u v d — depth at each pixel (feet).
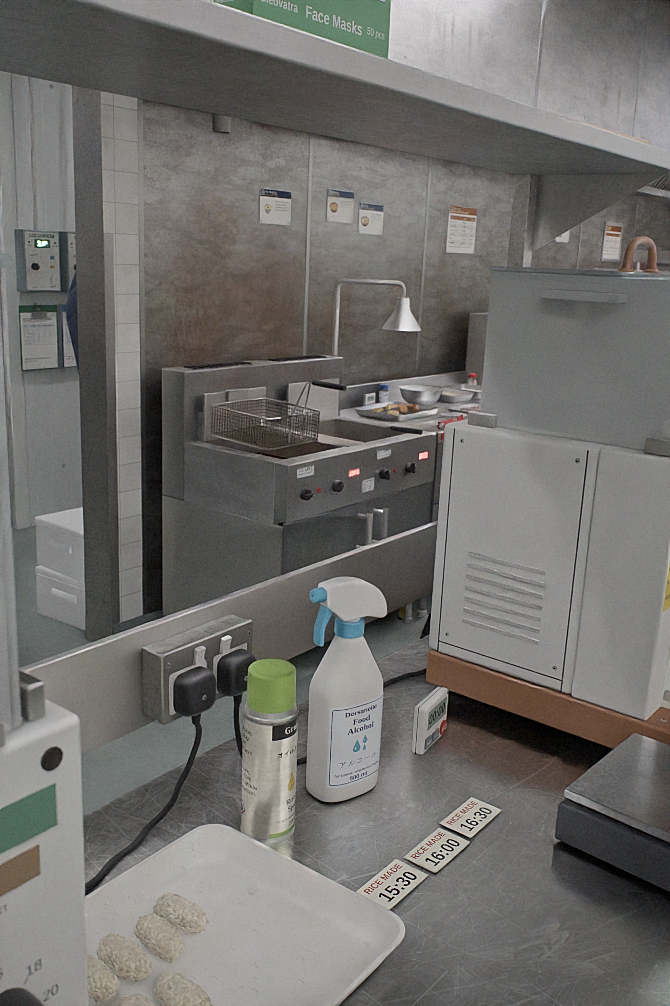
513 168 4.714
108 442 10.865
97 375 10.765
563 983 2.717
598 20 11.395
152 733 9.606
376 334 14.612
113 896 2.903
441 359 16.252
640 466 3.624
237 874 3.122
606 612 3.817
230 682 3.587
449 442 4.135
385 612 3.549
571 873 3.211
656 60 12.968
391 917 2.819
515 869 3.219
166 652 3.393
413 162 14.522
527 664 4.089
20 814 1.366
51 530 12.139
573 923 2.967
